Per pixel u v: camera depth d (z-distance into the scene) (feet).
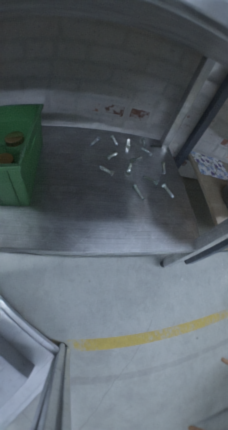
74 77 1.679
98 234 1.519
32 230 1.405
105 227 1.566
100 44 1.317
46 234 1.417
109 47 1.356
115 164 1.983
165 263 2.260
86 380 1.480
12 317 1.342
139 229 1.629
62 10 0.412
